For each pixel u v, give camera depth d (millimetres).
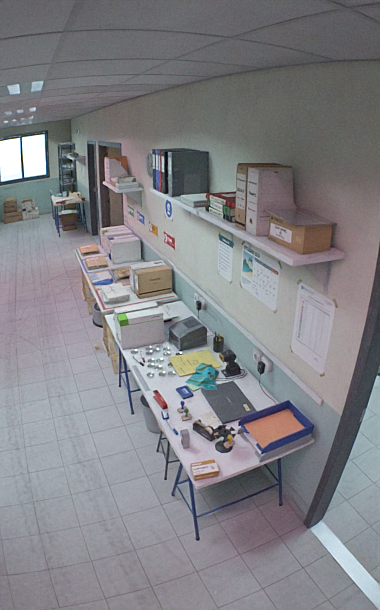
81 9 754
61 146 9055
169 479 2708
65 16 791
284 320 2233
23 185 9926
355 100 1380
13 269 6574
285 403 2227
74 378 3804
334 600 1711
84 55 1379
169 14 879
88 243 7838
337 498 2474
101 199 6753
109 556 2063
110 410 3397
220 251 2828
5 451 2814
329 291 1826
